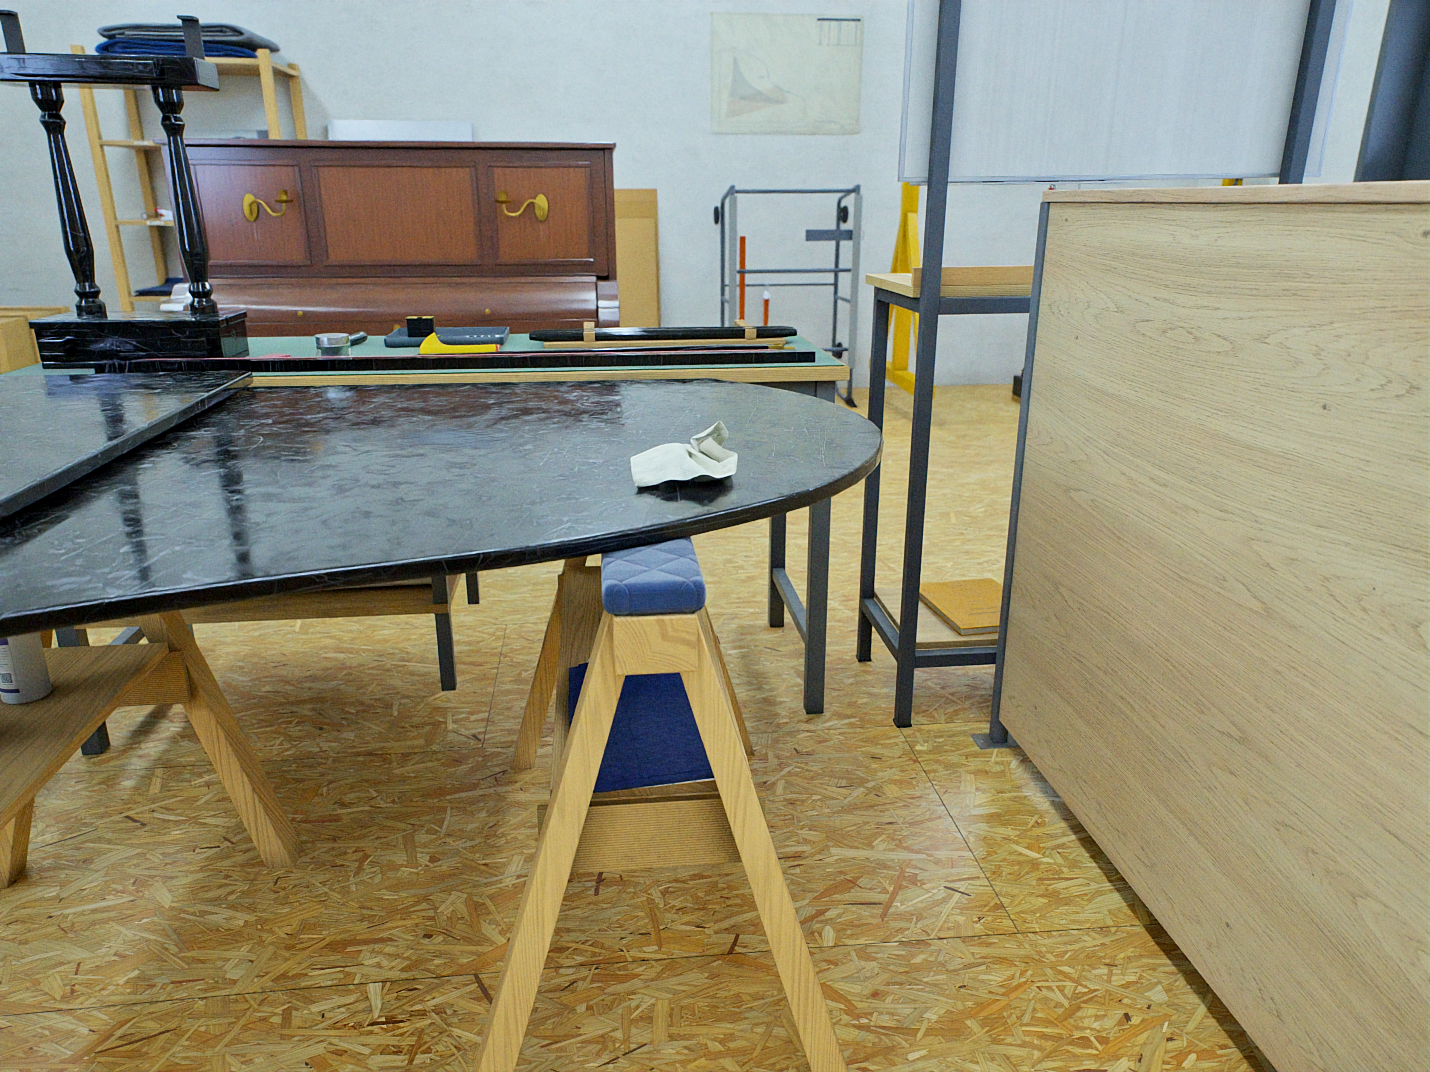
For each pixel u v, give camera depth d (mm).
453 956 1587
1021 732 2051
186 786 2051
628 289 5874
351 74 5490
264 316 3410
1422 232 1030
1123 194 1578
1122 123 1932
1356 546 1130
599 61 5591
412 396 1784
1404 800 1079
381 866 1800
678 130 5740
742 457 1358
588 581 1875
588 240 3680
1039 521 1929
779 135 5803
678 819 1232
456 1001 1499
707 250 5959
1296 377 1215
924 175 1924
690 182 5833
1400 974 1096
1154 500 1529
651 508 1136
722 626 2796
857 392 6144
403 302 3451
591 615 1722
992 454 4650
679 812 1229
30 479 1144
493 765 2116
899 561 3290
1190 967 1563
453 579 2285
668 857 1247
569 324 3516
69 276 5662
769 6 5593
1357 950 1156
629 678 1407
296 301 3419
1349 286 1128
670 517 1104
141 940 1630
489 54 5526
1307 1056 1248
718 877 1765
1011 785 2038
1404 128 4809
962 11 1842
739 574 3182
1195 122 1945
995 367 6358
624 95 5656
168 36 4914
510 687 2453
